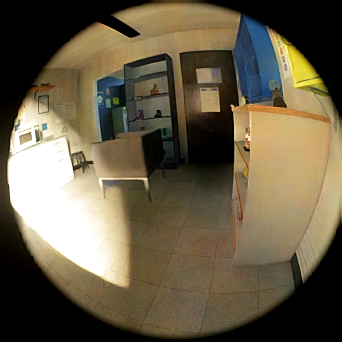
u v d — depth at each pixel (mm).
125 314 517
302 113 446
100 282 727
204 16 1396
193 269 870
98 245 1083
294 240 659
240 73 1856
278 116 493
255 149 568
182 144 2817
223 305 566
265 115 509
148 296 671
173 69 2347
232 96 2288
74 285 633
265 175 592
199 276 809
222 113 2441
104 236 1199
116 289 696
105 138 3884
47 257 795
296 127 482
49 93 2068
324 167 484
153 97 2524
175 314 544
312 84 314
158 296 674
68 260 850
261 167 586
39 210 1508
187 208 1574
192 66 2247
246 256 775
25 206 1429
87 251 996
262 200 633
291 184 569
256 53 874
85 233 1213
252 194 636
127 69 2287
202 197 1749
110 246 1087
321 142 456
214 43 1972
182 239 1162
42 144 1780
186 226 1311
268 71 912
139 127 2887
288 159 539
